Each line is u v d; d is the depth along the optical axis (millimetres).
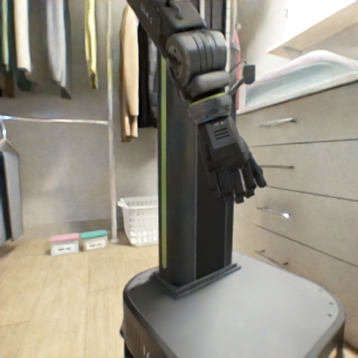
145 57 1316
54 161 1576
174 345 379
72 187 1638
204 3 504
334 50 1084
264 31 1520
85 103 1618
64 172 1608
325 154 696
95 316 790
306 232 769
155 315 453
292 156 814
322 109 699
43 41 1478
